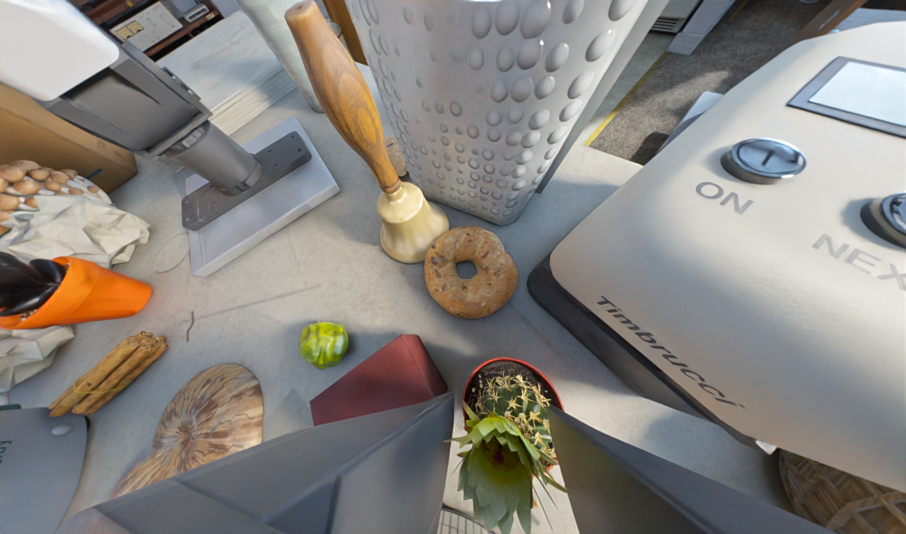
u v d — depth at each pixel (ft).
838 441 0.185
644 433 0.415
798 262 0.180
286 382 0.591
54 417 0.601
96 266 0.702
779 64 0.282
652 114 3.593
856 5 1.605
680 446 0.399
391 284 0.645
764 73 0.285
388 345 0.413
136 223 0.921
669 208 0.226
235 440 0.515
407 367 0.389
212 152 0.712
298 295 0.695
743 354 0.207
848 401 0.170
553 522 0.392
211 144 0.703
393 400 0.373
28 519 0.500
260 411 0.566
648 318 0.261
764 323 0.188
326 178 0.823
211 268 0.786
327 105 0.282
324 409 0.388
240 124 1.218
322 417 0.383
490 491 0.196
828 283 0.171
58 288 0.614
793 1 3.978
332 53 0.243
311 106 1.094
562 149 0.485
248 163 0.819
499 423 0.201
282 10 0.764
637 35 0.292
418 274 0.641
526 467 0.209
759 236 0.193
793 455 0.334
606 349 0.402
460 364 0.524
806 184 0.202
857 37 0.254
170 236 0.949
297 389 0.577
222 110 1.136
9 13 0.346
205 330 0.712
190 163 0.702
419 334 0.571
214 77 1.298
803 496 0.314
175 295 0.802
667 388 0.327
